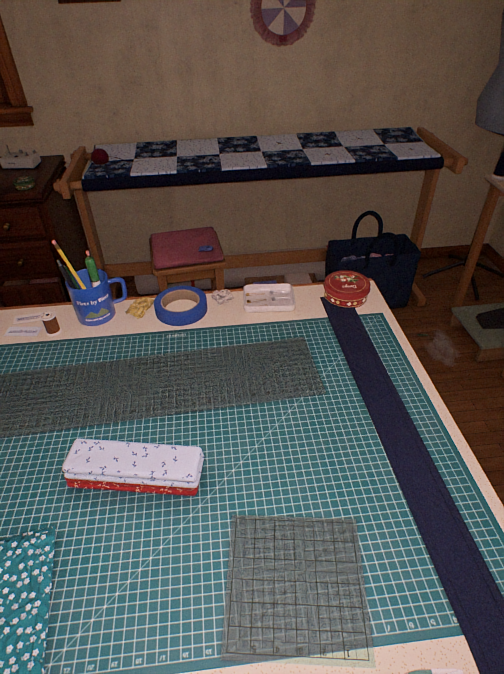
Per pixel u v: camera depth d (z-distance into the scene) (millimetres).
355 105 2234
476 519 605
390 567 561
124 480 622
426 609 525
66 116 2129
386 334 899
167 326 939
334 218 2611
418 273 2710
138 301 996
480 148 2439
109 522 614
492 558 566
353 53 2089
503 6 2034
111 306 948
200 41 1997
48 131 2162
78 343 900
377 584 546
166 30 1958
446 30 2070
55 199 2030
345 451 692
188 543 590
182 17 1935
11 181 1945
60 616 528
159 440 716
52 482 663
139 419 749
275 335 905
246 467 674
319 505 626
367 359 844
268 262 2423
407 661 489
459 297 2355
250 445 704
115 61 2011
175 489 633
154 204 2445
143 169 1922
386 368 827
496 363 2113
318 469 669
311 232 2653
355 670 484
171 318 928
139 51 1996
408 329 2315
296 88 2157
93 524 612
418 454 683
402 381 801
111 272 2361
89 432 731
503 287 2579
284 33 1992
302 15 1957
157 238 2157
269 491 644
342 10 1980
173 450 636
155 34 1963
